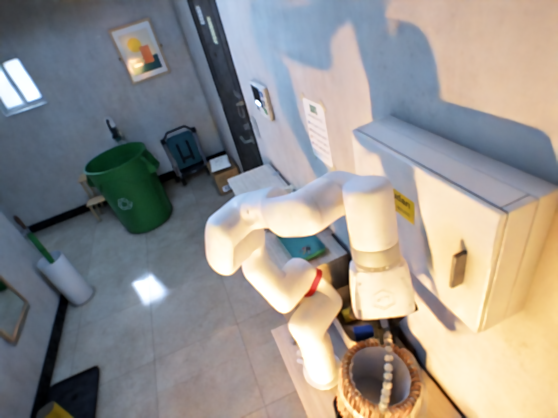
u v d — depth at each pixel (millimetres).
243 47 1520
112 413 1995
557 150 389
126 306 2695
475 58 442
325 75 871
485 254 438
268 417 1766
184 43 3644
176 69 3748
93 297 2881
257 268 872
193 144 3945
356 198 486
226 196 3673
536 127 402
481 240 435
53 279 2645
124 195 3204
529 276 487
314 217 506
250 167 2831
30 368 2165
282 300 873
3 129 3494
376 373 738
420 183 513
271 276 875
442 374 914
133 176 3145
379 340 609
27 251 2652
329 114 944
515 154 442
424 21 497
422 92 561
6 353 2024
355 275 546
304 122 1161
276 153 1740
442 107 532
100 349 2407
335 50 772
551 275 463
